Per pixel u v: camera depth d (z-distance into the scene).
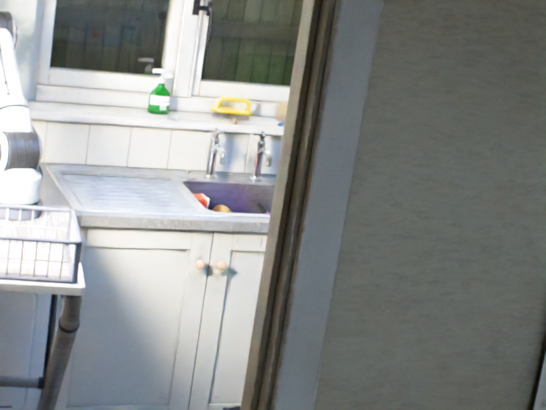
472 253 2.096
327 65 1.897
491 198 2.076
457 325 2.131
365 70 1.914
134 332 4.423
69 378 4.387
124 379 4.466
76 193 4.435
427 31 1.946
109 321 4.379
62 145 4.728
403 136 1.988
